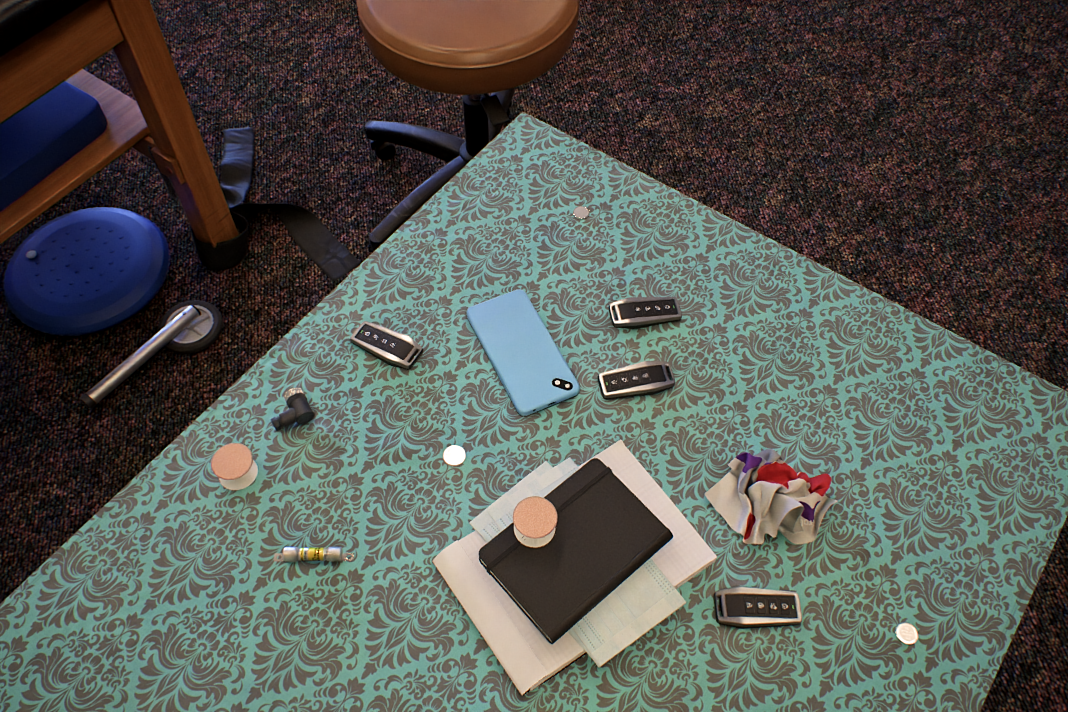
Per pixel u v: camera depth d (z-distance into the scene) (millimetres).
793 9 2563
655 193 1164
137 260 1996
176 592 885
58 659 850
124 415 1859
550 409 996
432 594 886
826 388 1013
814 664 854
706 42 2485
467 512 931
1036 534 925
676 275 1095
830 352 1039
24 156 1700
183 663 849
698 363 1029
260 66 2417
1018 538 922
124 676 843
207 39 2472
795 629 871
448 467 958
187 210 1964
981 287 2051
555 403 996
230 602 880
